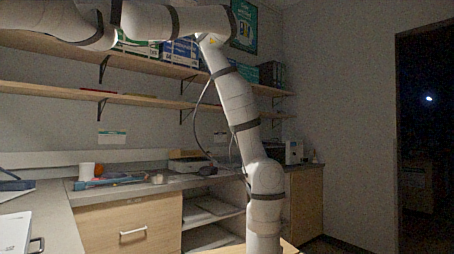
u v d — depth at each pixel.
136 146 1.814
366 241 2.205
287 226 2.184
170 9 0.456
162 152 1.917
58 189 1.183
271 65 2.494
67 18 0.299
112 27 0.380
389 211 2.070
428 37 3.924
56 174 1.480
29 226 0.571
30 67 1.409
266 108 2.863
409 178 3.467
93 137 1.621
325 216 2.535
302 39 2.871
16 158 1.332
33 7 0.251
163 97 1.973
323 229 2.546
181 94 2.081
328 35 2.603
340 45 2.490
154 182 1.334
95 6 0.353
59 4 0.281
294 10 2.986
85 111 1.593
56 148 1.483
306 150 2.757
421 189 3.352
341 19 2.494
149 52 1.610
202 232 1.864
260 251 0.560
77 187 1.153
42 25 0.277
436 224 3.111
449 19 1.833
